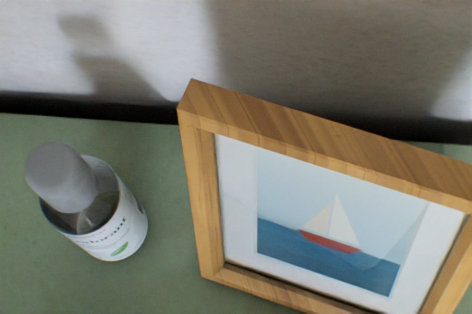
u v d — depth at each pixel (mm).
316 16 415
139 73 510
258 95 524
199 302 509
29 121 549
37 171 401
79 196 415
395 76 475
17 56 503
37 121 549
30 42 481
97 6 429
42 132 546
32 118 549
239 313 505
